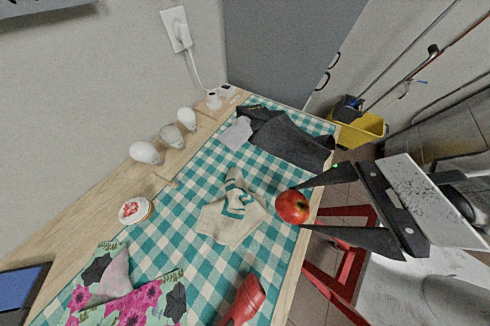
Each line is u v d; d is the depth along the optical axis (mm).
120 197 327
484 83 817
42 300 230
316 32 335
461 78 849
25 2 159
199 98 532
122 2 236
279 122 395
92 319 201
